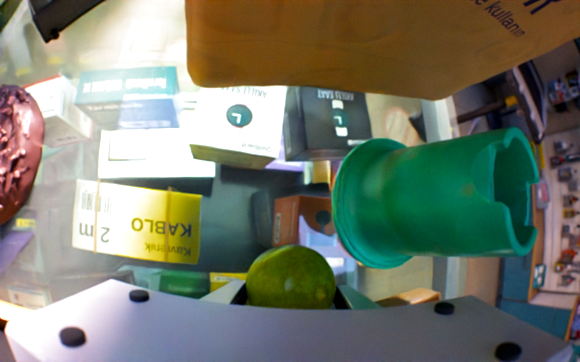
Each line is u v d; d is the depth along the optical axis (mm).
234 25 83
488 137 82
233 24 82
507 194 103
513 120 1946
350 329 51
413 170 111
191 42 90
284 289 93
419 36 101
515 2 63
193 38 86
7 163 67
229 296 95
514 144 87
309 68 129
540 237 1507
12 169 70
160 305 53
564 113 1369
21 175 75
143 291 55
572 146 1308
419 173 106
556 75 1384
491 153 78
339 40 105
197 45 91
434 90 174
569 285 1189
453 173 89
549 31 75
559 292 1283
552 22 67
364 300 98
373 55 120
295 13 82
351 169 153
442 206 92
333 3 79
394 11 84
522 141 83
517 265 1567
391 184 121
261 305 96
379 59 124
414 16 86
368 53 118
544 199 1418
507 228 67
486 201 73
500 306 1638
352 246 148
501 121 2084
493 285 1733
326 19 89
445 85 165
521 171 93
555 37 78
